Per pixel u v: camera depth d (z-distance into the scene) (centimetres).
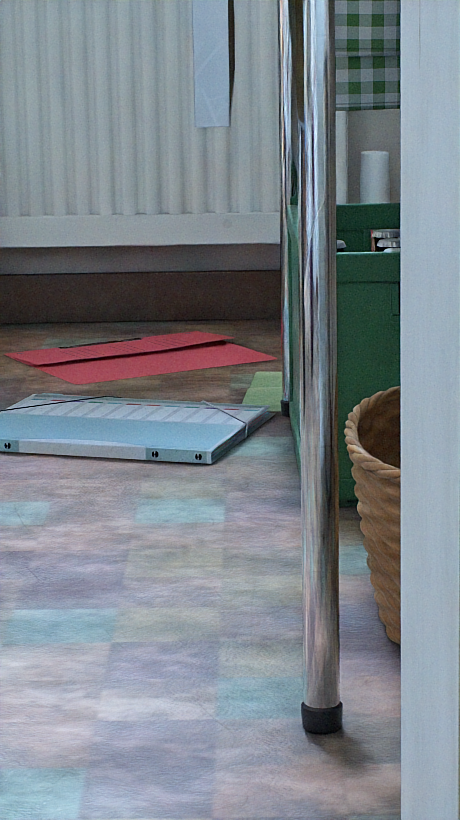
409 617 98.8
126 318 320.0
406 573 100.4
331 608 153.5
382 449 188.7
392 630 172.3
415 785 96.7
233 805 143.0
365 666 169.3
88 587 191.1
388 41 255.2
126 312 319.8
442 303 78.8
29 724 158.3
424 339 87.5
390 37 255.0
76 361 291.4
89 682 166.9
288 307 249.0
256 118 303.4
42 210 306.2
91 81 302.4
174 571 195.4
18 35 301.1
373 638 176.0
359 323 211.7
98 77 301.8
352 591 188.5
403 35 96.7
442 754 82.0
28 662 171.8
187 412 252.8
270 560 198.2
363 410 184.4
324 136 145.9
